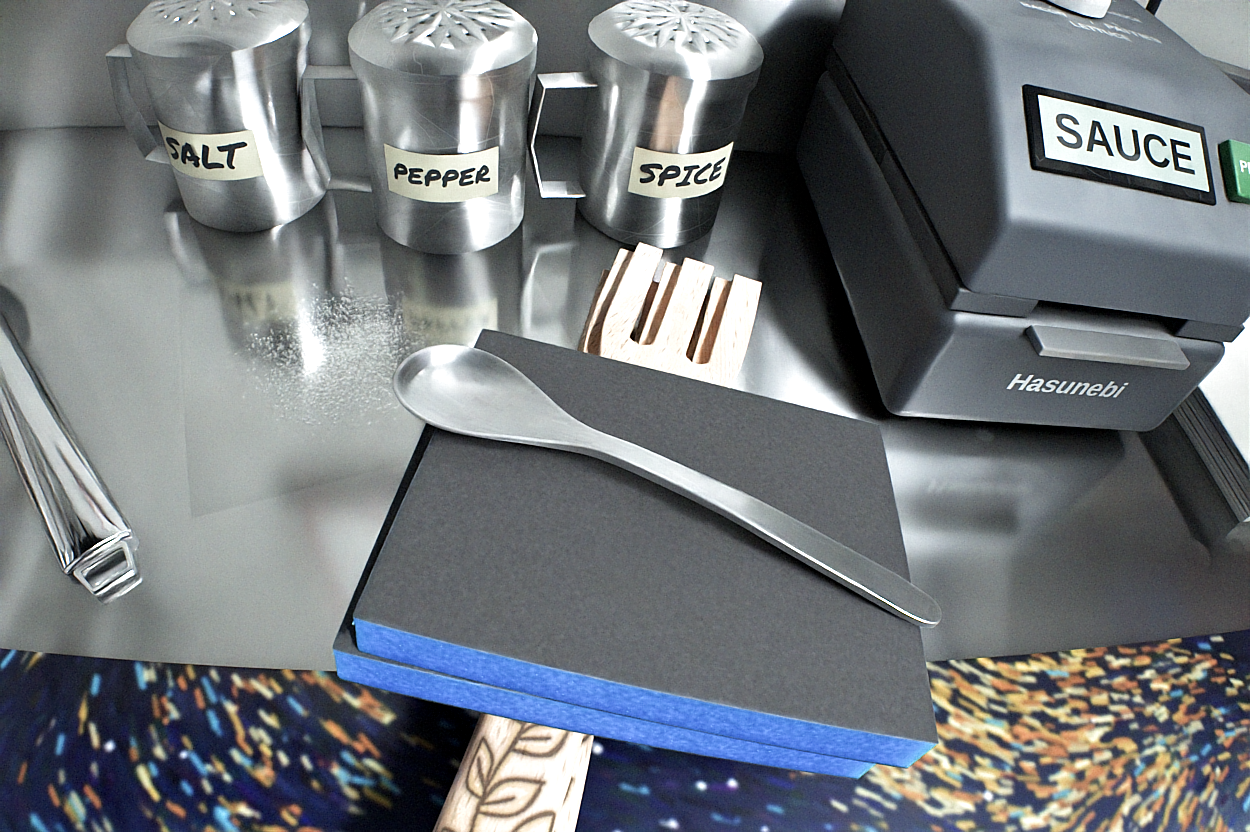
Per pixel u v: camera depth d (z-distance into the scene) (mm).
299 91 287
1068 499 268
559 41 349
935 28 241
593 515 165
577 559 155
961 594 236
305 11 276
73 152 346
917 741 137
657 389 203
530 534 158
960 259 226
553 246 329
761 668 144
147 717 180
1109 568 249
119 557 212
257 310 285
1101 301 230
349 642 145
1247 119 222
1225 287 223
